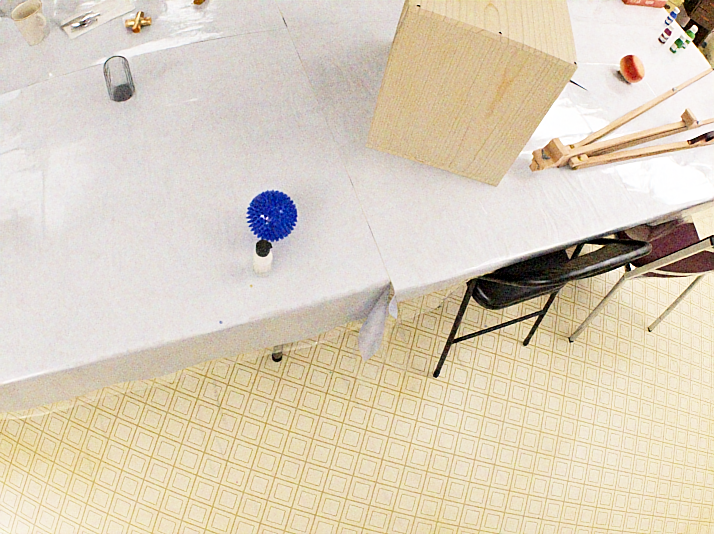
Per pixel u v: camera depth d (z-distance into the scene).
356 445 1.586
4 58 1.099
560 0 0.885
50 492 1.339
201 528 1.397
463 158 1.093
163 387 1.556
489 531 1.525
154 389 1.548
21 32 1.067
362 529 1.476
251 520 1.435
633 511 1.611
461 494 1.567
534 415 1.718
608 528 1.573
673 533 1.588
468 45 0.821
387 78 0.937
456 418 1.673
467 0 0.812
